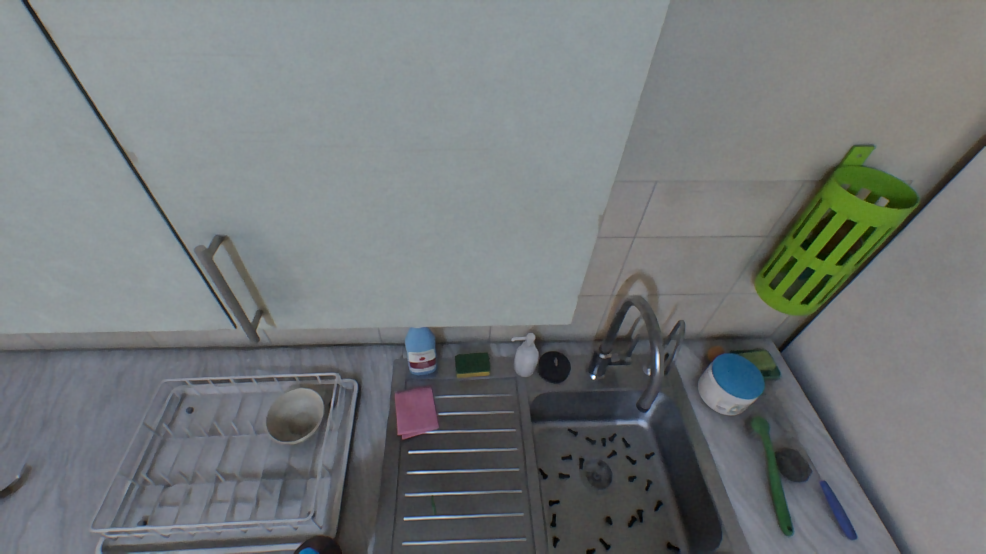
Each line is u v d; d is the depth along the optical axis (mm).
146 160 383
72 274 483
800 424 1066
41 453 975
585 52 330
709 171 818
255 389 1086
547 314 570
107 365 1131
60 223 430
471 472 975
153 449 982
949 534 822
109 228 437
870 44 659
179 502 910
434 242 468
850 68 685
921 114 748
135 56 320
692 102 716
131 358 1147
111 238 447
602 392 1123
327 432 919
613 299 1092
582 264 502
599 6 307
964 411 795
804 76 692
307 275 499
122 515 889
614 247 957
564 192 426
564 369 1138
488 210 439
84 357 1146
